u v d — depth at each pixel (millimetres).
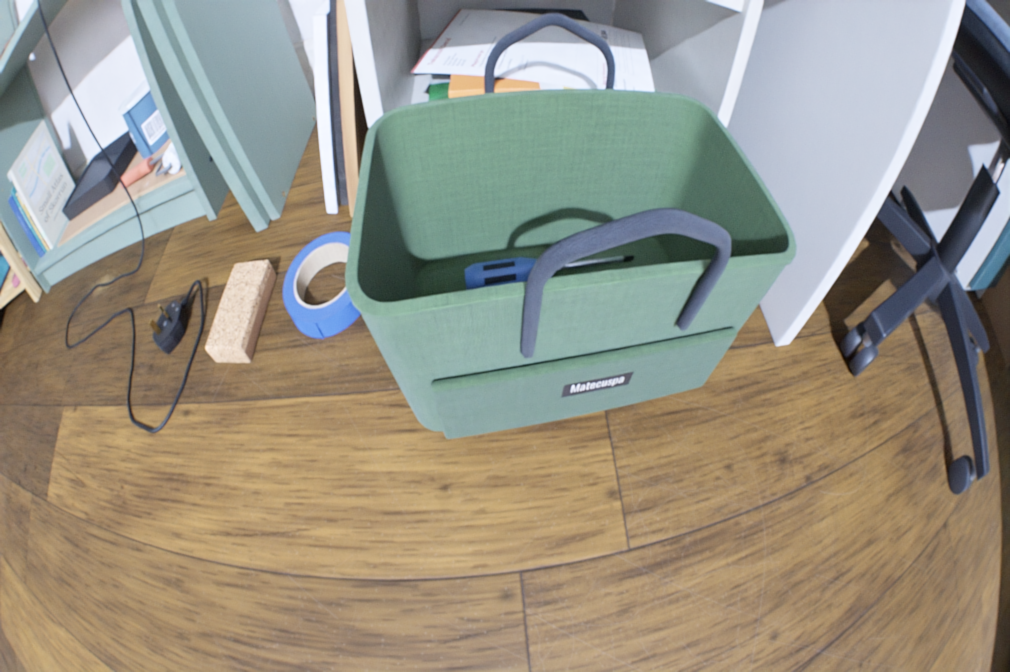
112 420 333
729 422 356
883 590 244
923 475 298
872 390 366
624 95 327
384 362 388
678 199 406
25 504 225
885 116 189
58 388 343
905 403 353
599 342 273
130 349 388
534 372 272
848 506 300
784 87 319
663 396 372
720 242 185
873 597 244
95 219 425
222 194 520
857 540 280
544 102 325
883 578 251
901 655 196
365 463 338
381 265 283
